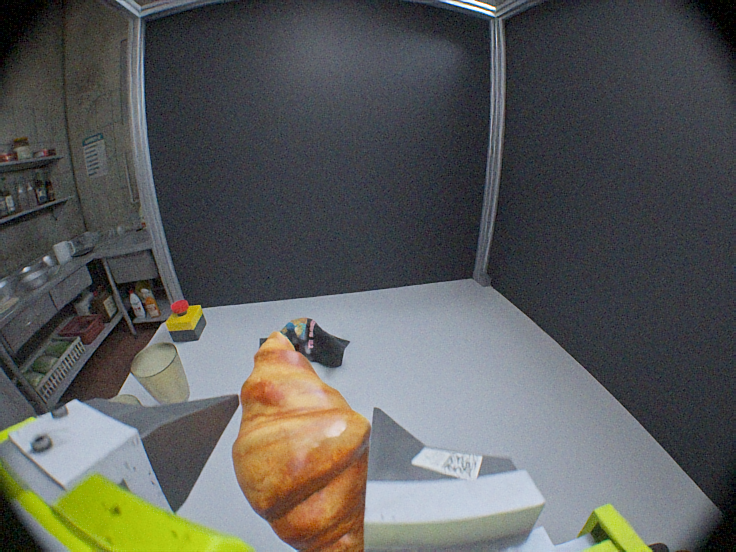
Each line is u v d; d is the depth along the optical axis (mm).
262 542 190
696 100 144
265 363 124
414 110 535
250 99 452
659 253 257
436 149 585
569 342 453
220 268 594
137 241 1788
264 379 110
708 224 173
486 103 554
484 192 656
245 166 512
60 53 876
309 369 129
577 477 232
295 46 422
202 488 236
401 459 59
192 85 404
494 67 504
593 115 322
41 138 975
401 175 597
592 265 391
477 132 584
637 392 287
